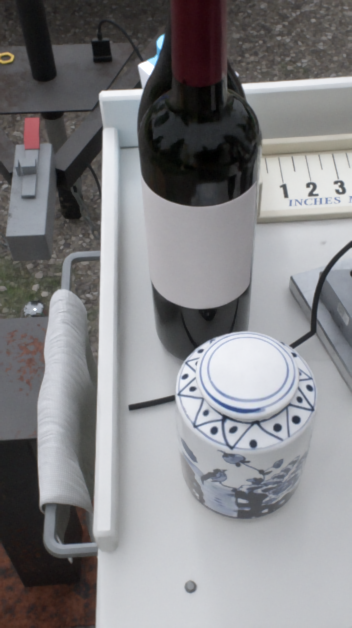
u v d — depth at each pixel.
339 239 0.685
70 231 1.945
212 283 0.518
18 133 2.174
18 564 1.314
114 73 1.630
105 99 0.722
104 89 1.599
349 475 0.548
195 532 0.525
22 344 0.985
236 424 0.446
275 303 0.643
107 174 0.702
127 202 0.722
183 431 0.470
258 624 0.489
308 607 0.495
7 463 1.032
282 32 2.436
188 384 0.467
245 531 0.525
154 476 0.551
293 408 0.453
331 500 0.537
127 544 0.522
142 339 0.624
